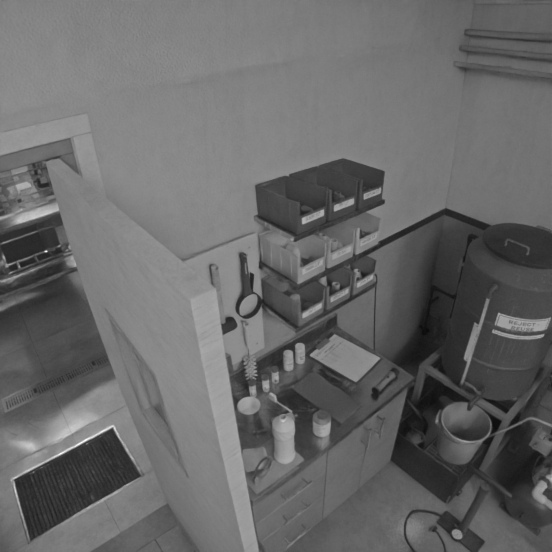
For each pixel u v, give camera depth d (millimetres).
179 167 1357
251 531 906
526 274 1769
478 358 2051
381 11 1619
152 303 671
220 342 585
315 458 1648
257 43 1339
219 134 1400
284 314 1771
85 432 2719
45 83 997
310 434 1728
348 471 2013
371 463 2185
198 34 1201
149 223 1371
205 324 554
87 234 916
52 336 3581
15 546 2056
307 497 1831
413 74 1908
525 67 1925
